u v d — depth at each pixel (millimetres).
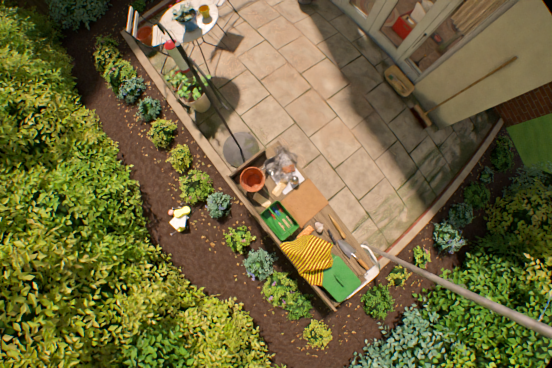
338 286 1177
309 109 2241
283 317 2053
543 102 1470
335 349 2027
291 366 2012
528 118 1783
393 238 2159
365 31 2316
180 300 1641
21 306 581
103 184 1612
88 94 2202
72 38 2271
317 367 2011
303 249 1134
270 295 1921
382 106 2252
